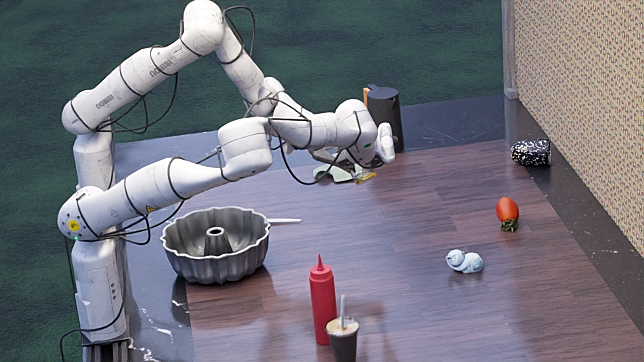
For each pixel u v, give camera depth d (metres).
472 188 3.742
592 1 3.455
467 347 3.036
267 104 3.569
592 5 3.459
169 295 3.350
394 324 3.146
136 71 3.409
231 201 3.786
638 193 3.306
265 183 3.872
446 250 3.441
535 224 3.528
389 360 3.013
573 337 3.039
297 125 2.900
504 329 3.090
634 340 3.009
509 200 3.510
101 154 3.581
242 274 3.350
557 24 3.777
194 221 3.517
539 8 3.929
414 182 3.804
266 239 3.384
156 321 3.245
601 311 3.127
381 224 3.594
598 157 3.575
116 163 4.082
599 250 3.385
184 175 2.862
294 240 3.551
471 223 3.560
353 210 3.679
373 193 3.762
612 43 3.347
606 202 3.559
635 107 3.246
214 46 3.341
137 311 3.293
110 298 3.083
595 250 3.387
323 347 3.082
